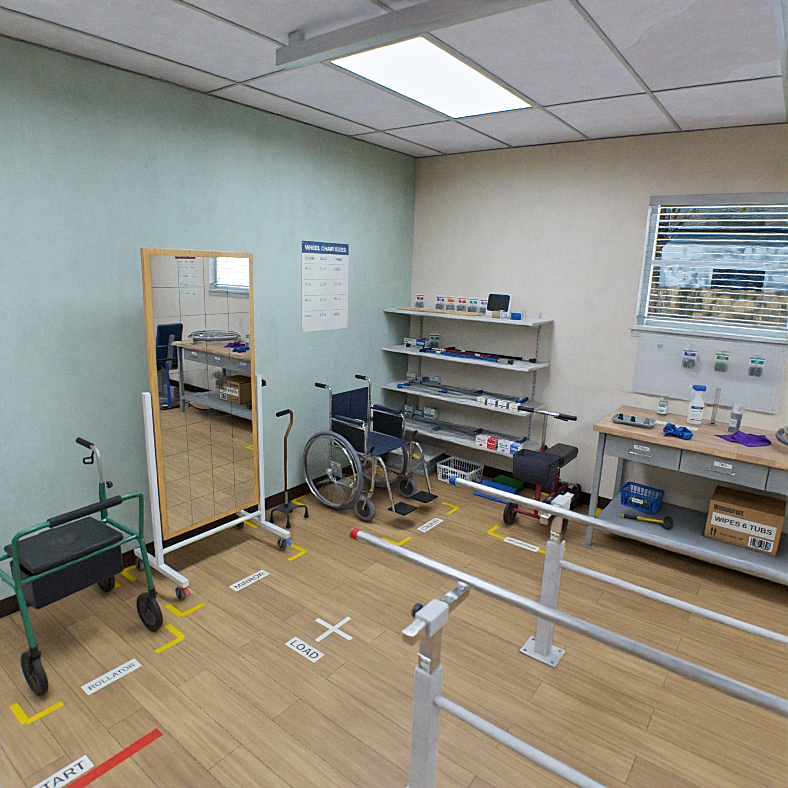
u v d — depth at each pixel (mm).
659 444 3216
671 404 3777
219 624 2693
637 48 2228
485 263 4480
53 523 2083
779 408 3380
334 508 4019
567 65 2457
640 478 3991
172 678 2318
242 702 2208
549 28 2090
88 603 2801
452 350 4538
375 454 3806
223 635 2613
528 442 4443
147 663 2399
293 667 2422
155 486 2856
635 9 1892
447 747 2031
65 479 2801
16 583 2065
